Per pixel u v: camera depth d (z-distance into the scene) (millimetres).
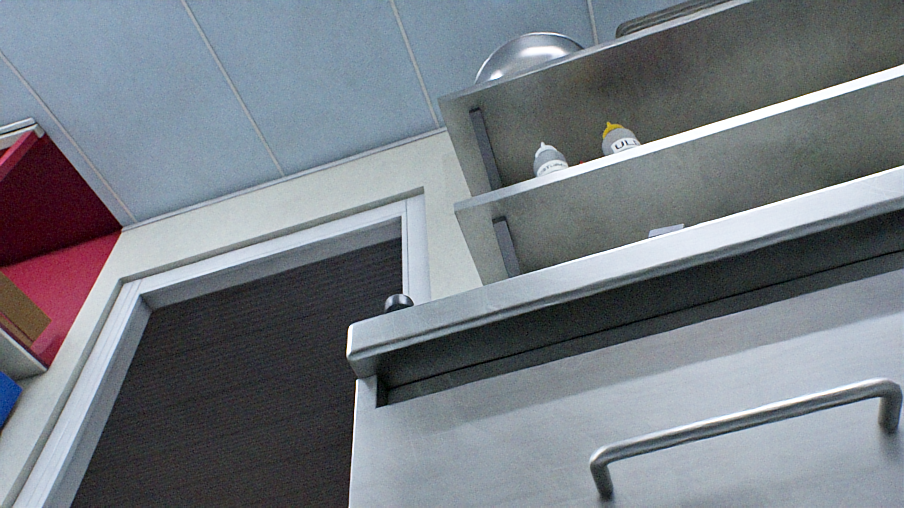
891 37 1470
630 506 381
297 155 2036
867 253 484
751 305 486
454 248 1564
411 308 525
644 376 443
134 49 1799
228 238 1907
